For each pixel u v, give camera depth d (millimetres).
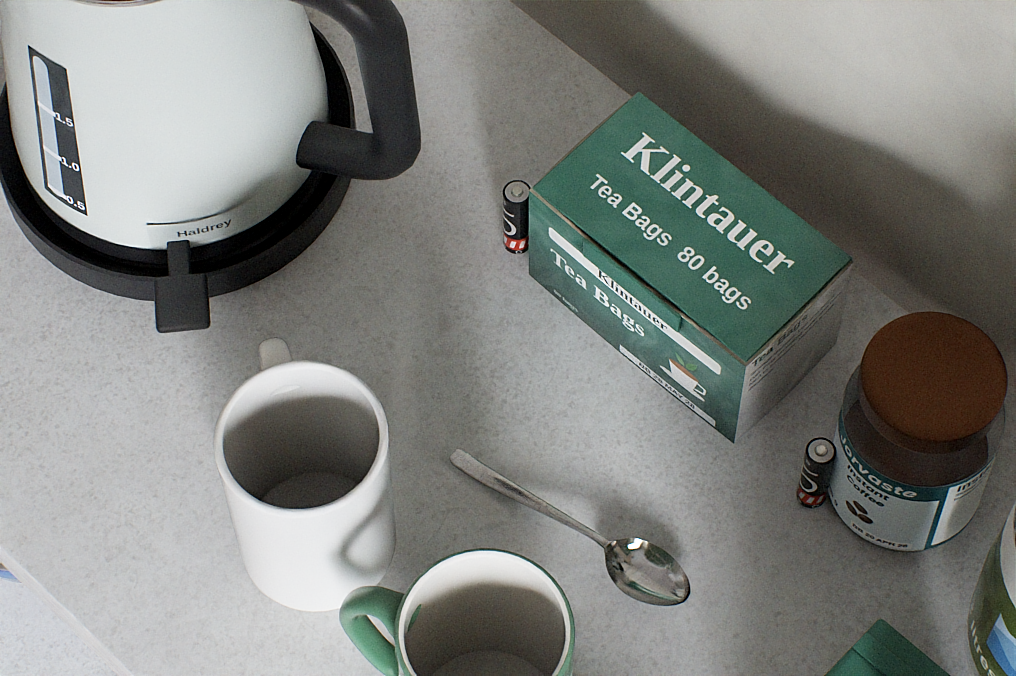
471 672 1238
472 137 1381
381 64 1204
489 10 1418
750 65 1327
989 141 1214
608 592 1263
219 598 1264
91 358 1324
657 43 1383
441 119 1386
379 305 1336
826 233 1388
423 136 1382
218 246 1320
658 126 1285
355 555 1214
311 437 1254
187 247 1306
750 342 1230
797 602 1259
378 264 1347
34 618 1658
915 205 1302
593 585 1264
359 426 1225
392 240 1353
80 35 1188
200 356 1324
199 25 1191
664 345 1276
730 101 1367
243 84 1239
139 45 1189
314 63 1309
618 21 1398
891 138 1276
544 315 1332
